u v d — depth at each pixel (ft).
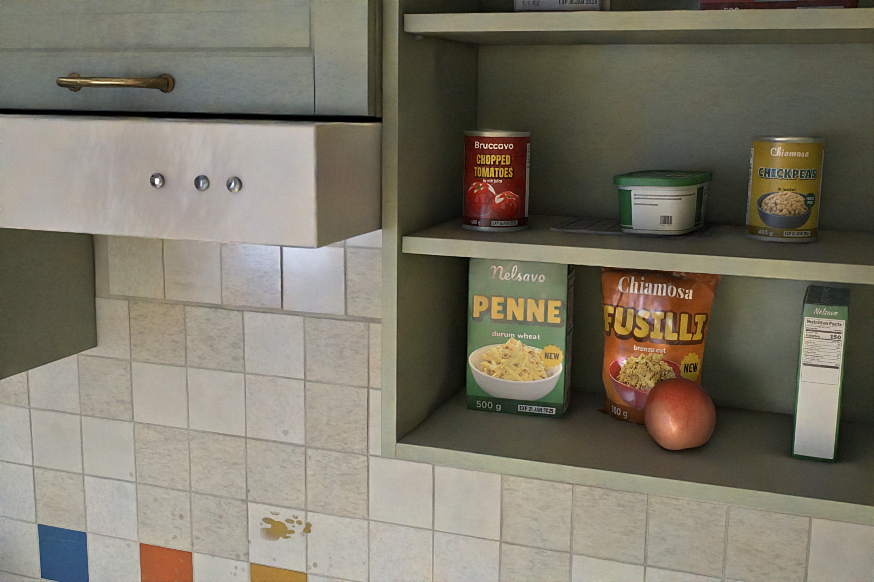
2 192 3.470
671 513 4.373
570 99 4.158
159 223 3.281
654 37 3.564
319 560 5.008
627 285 3.875
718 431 3.853
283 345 4.873
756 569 4.290
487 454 3.570
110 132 3.285
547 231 3.758
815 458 3.544
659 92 4.037
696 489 3.339
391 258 3.564
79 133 3.326
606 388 3.969
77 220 3.386
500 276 3.939
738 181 3.993
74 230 3.397
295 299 4.809
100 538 5.448
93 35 3.727
